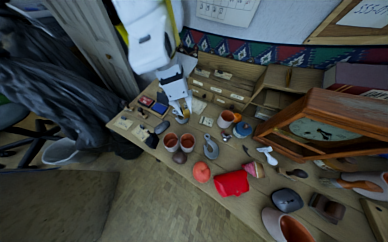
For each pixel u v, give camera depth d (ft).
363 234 1.332
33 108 1.853
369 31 1.277
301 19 1.350
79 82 1.998
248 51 1.710
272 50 1.594
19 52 2.227
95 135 2.251
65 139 3.540
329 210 1.301
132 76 2.996
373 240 1.320
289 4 1.316
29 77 1.743
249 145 1.750
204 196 3.419
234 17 1.511
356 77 1.279
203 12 1.639
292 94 1.776
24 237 1.913
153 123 1.970
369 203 1.413
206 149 1.653
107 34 2.355
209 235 3.025
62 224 2.289
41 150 4.253
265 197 1.412
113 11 2.527
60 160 3.180
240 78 1.961
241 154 1.673
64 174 2.282
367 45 1.353
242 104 1.860
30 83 1.743
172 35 0.550
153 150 1.703
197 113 2.087
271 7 1.368
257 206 1.365
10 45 2.202
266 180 1.504
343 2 1.205
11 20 2.296
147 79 3.767
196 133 1.860
